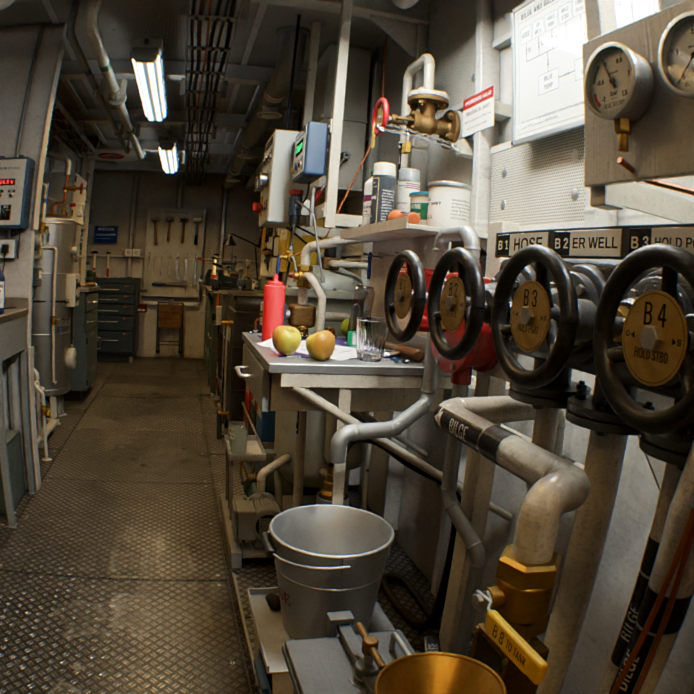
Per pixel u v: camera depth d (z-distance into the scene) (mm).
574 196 1226
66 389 3563
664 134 529
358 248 2893
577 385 888
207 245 6597
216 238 6614
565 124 1166
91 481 2640
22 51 2063
